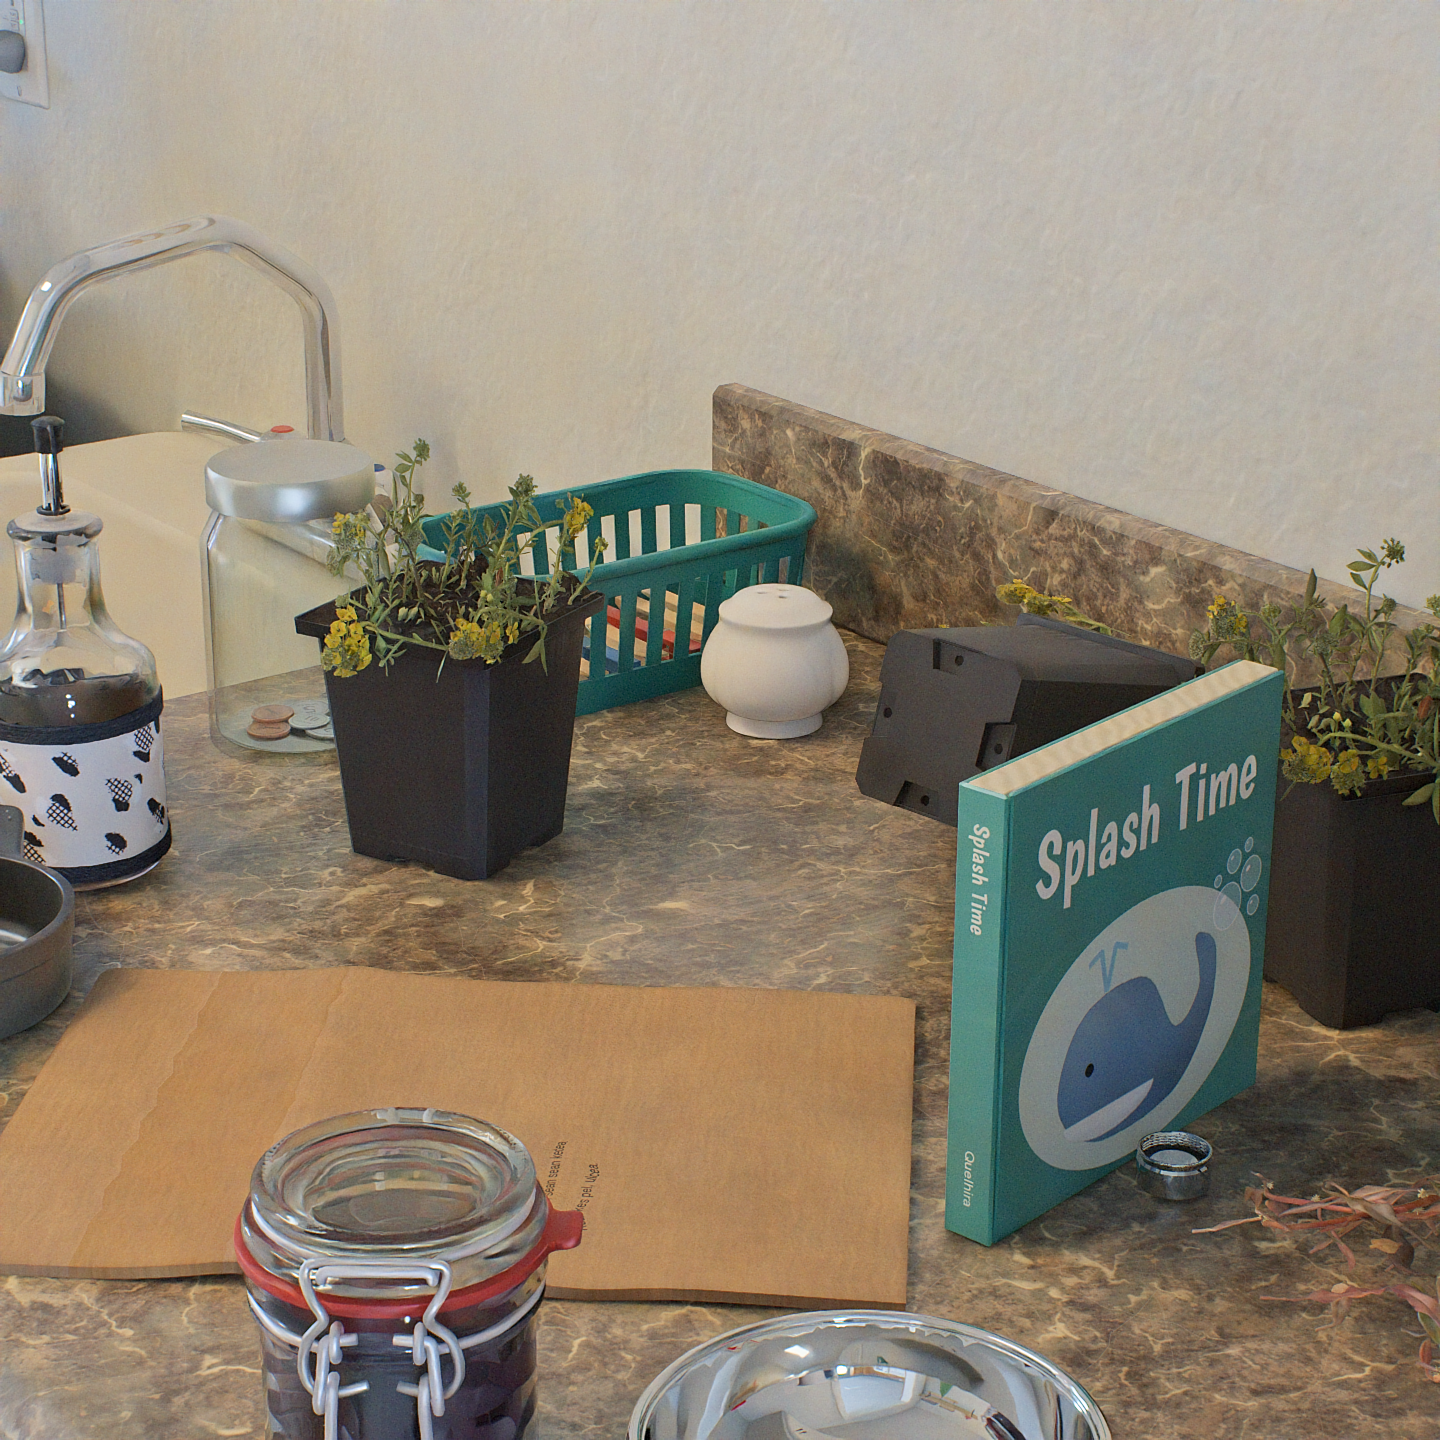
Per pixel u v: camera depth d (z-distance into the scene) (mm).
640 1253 959
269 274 1740
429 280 1795
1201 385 1319
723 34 1530
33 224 2203
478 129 1721
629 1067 1078
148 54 2012
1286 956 1134
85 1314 935
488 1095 1058
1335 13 1219
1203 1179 1001
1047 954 957
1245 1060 1068
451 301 1781
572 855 1263
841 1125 1037
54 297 1663
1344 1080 1080
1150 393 1344
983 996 947
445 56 1733
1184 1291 950
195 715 1411
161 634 1883
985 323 1420
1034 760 948
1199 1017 1037
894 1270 952
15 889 1171
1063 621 1391
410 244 1804
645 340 1636
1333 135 1232
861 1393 874
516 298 1726
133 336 2113
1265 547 1309
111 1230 973
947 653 1189
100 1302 942
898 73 1432
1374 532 1258
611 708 1422
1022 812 928
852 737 1388
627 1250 961
